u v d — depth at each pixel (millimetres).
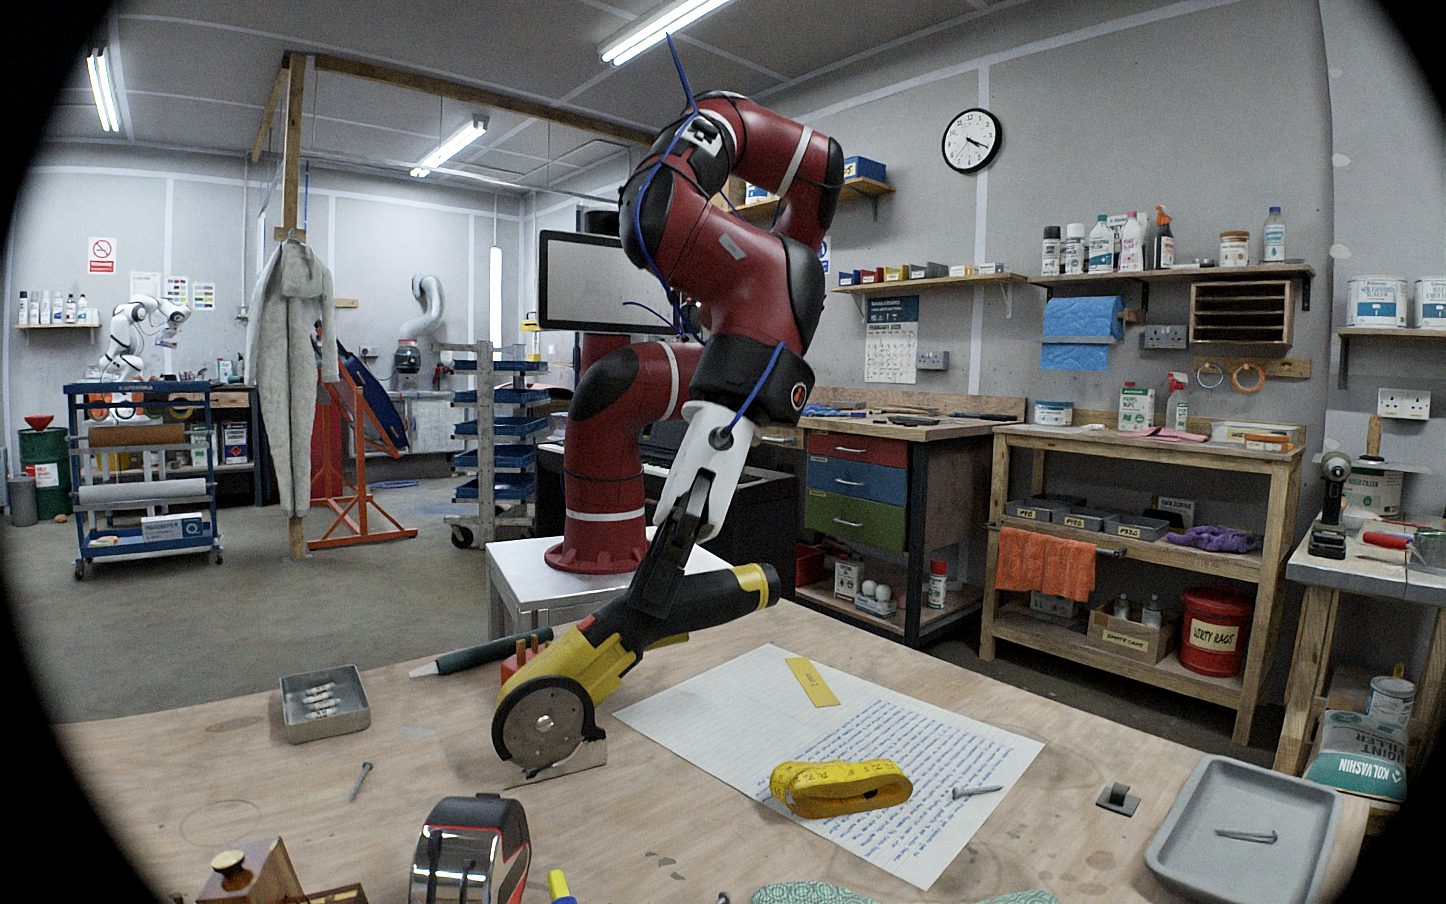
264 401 3107
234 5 2582
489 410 3633
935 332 3008
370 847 374
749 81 3650
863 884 368
